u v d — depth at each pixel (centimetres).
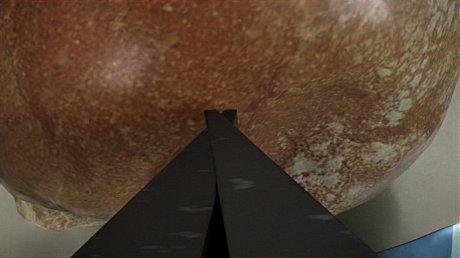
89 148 11.8
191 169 9.7
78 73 11.2
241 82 11.3
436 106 13.6
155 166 12.2
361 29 11.5
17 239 16.8
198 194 9.2
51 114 11.7
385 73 12.1
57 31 11.0
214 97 11.4
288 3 11.0
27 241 16.9
